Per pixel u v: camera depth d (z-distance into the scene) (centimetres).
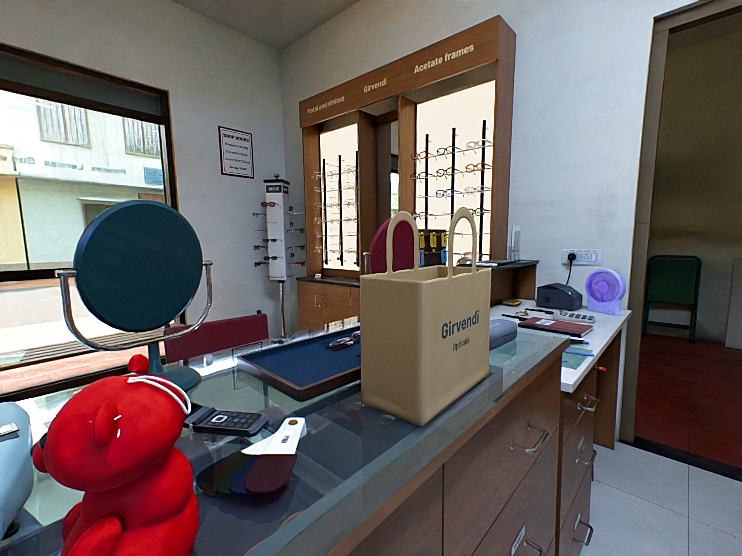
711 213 371.3
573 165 200.1
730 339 361.7
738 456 187.4
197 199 315.1
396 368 47.5
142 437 22.4
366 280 49.4
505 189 219.6
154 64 285.0
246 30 330.9
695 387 269.1
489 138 225.0
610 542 135.0
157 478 24.6
